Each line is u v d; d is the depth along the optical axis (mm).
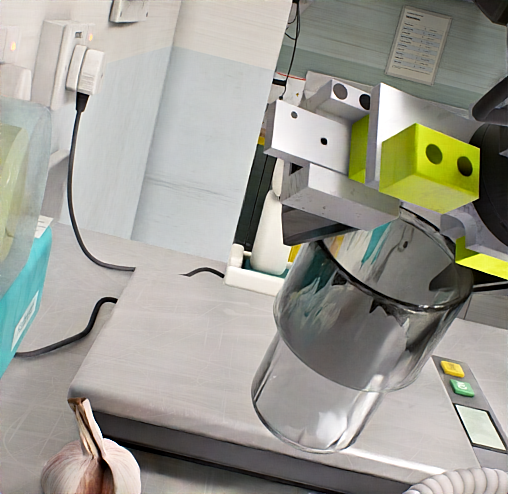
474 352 1024
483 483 583
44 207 1016
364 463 601
